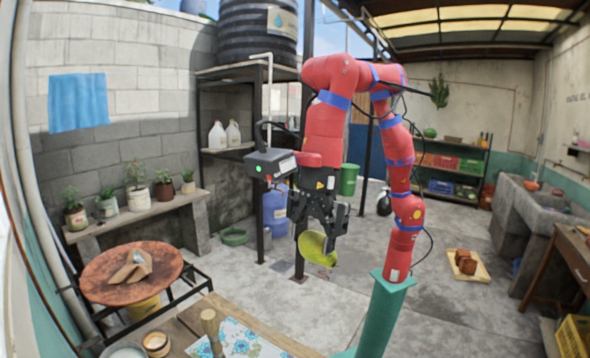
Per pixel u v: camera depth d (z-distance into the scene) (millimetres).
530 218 1494
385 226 3047
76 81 916
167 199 1927
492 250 2367
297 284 1958
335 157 407
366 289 1894
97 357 1031
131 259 922
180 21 1812
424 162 4049
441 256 2329
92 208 1553
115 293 742
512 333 1229
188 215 2162
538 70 2594
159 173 2034
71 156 1352
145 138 1851
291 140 2883
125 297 730
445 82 3813
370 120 2941
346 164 4201
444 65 3732
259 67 1690
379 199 3416
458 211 3559
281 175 333
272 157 325
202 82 2206
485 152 3709
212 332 470
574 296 1198
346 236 2785
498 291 1695
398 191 773
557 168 2031
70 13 1039
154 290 789
